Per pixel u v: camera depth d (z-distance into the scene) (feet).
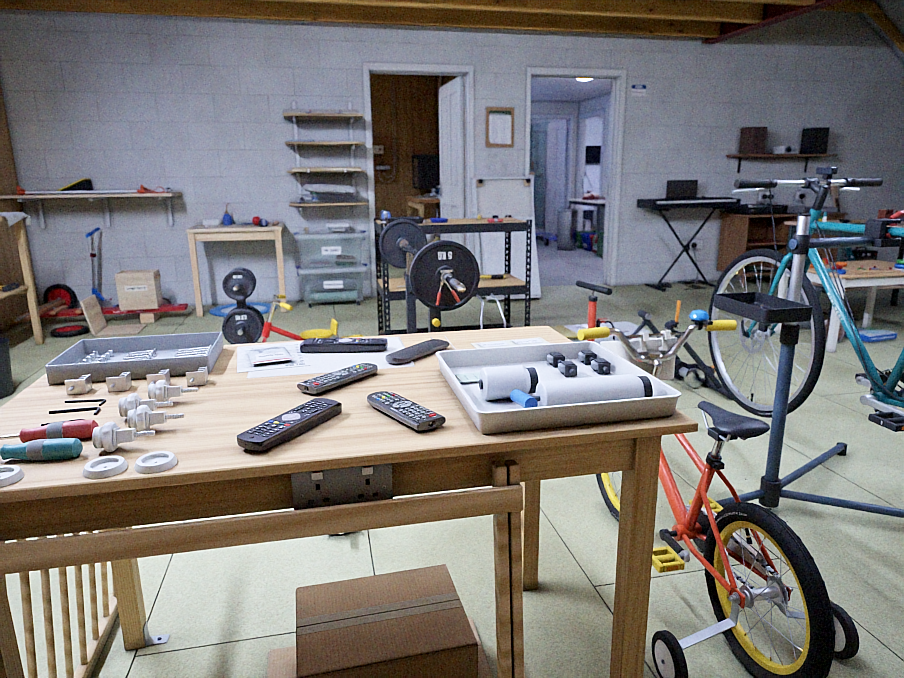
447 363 4.284
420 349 4.580
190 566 6.245
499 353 4.355
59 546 2.747
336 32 17.864
